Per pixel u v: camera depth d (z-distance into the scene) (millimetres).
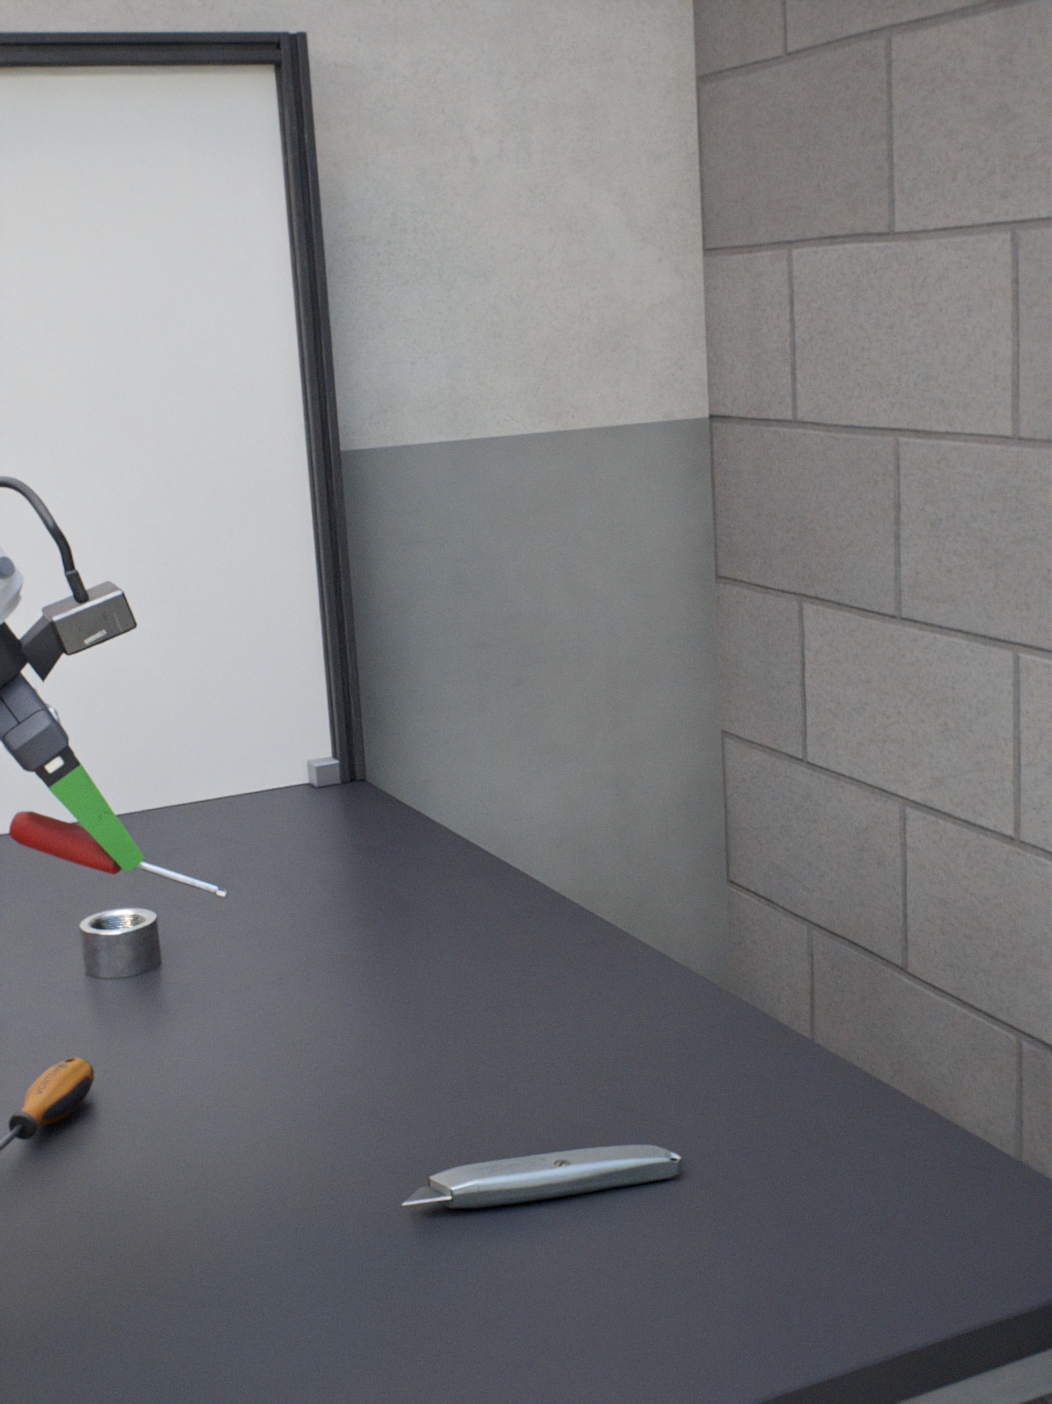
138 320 2004
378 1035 1416
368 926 1663
